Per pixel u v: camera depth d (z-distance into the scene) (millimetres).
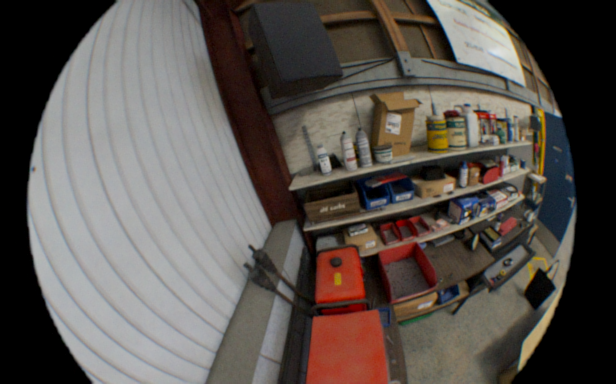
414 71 608
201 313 439
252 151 1029
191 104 572
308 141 1025
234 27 561
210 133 710
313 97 846
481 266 613
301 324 817
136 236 300
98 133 170
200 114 643
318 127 982
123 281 218
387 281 797
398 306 925
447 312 1032
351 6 499
